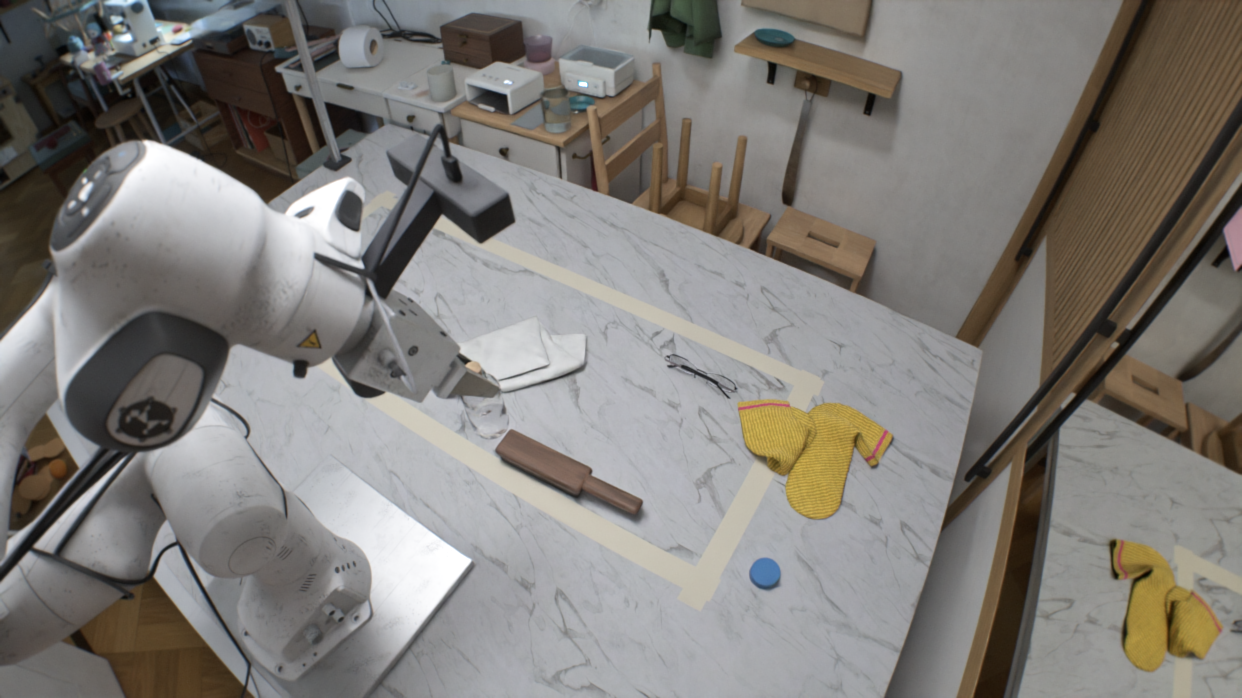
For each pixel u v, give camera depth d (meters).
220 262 0.268
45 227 2.640
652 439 0.956
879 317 1.137
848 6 1.289
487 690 0.696
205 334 0.281
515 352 1.024
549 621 0.762
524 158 1.671
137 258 0.234
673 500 0.885
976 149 1.400
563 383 1.027
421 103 1.730
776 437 0.933
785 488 0.895
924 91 1.382
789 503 0.877
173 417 0.284
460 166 0.391
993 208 1.477
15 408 0.300
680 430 0.967
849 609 0.767
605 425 0.972
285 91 2.297
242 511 0.446
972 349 1.084
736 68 1.640
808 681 0.703
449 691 0.692
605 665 0.723
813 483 0.894
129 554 0.432
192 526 0.428
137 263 0.235
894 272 1.811
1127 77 0.990
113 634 1.308
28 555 0.371
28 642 0.360
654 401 1.004
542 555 0.825
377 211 1.351
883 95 1.302
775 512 0.871
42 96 3.059
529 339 1.043
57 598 0.376
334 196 0.368
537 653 0.732
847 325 1.122
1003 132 1.326
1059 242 1.201
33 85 3.082
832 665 0.716
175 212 0.242
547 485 0.900
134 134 3.319
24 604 0.356
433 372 0.445
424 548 0.808
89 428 0.254
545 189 1.398
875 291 1.902
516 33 1.853
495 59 1.833
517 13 1.891
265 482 0.492
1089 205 1.058
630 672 0.717
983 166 1.419
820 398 1.009
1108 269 0.862
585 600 0.783
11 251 2.505
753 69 1.614
